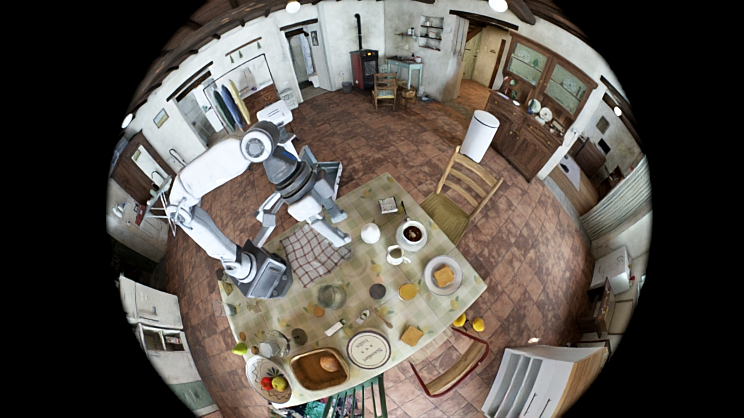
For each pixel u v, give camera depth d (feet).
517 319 3.636
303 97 11.238
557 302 3.529
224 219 5.742
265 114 1.109
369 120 8.532
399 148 7.278
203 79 5.325
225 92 3.755
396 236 2.575
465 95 11.114
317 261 2.462
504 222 5.412
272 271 1.912
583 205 5.657
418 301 2.154
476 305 4.106
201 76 4.955
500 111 5.657
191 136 6.031
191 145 6.427
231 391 2.032
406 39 7.857
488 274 4.541
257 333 1.815
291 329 1.924
